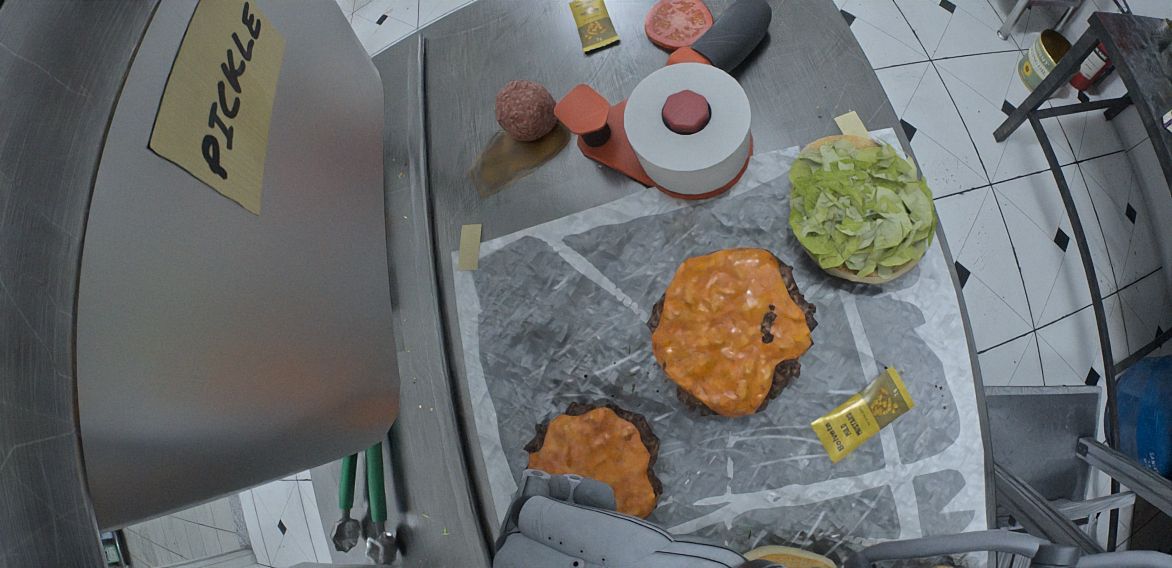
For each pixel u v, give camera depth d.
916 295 0.309
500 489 0.373
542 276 0.393
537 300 0.391
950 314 0.297
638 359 0.362
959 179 1.054
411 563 0.390
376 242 0.186
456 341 0.408
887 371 0.305
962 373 0.289
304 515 1.480
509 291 0.400
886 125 0.334
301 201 0.128
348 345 0.145
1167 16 0.392
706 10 0.384
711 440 0.338
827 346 0.325
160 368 0.060
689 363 0.309
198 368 0.071
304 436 0.111
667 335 0.316
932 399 0.295
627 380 0.362
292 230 0.121
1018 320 0.954
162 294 0.063
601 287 0.377
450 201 0.432
